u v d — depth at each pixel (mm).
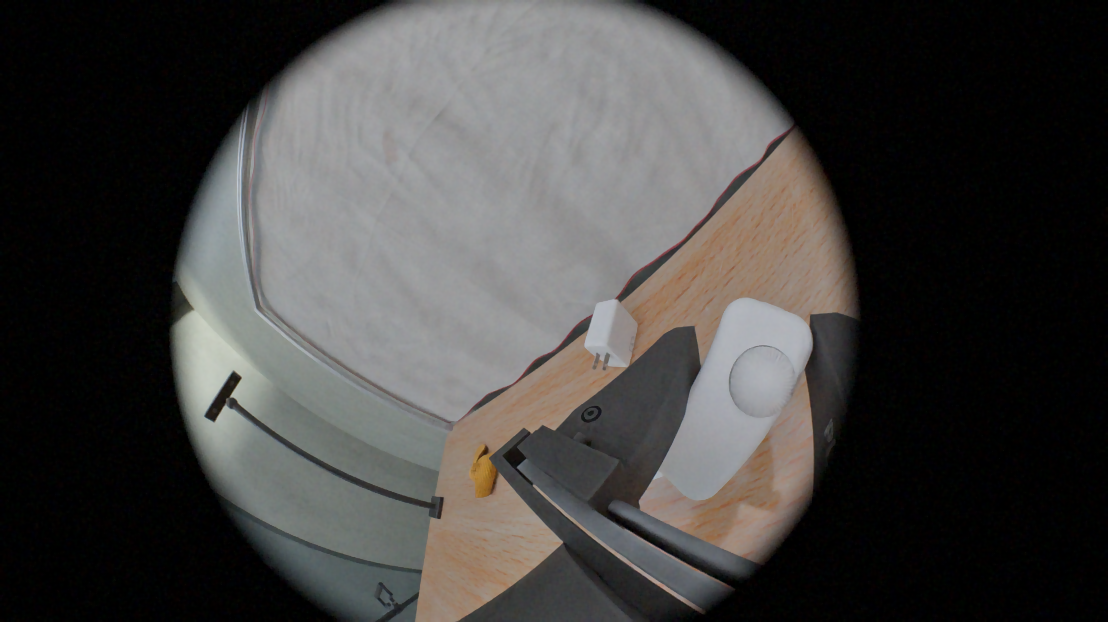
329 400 803
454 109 162
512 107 160
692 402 61
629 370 77
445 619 121
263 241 230
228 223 215
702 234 206
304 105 104
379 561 661
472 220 255
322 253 255
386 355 420
